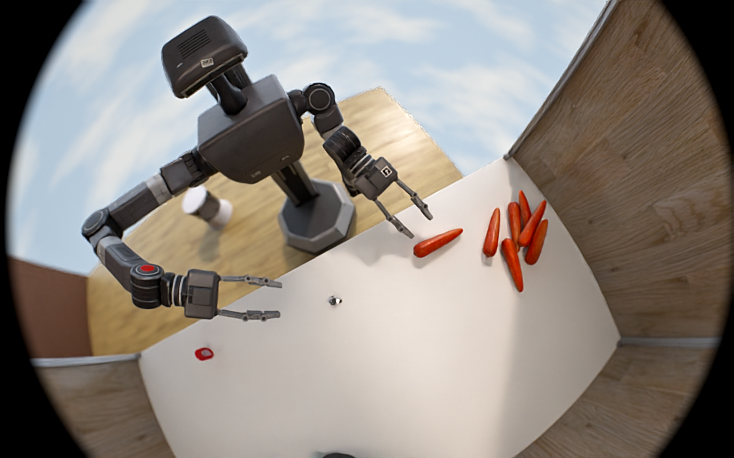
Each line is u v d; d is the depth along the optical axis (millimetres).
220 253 1446
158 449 301
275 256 1422
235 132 458
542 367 431
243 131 471
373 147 1694
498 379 436
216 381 453
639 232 311
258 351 489
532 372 430
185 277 316
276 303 534
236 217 1542
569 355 430
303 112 544
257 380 460
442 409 422
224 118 458
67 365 186
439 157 1638
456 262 552
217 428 398
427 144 1687
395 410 429
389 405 435
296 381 462
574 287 498
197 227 1534
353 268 560
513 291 514
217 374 461
